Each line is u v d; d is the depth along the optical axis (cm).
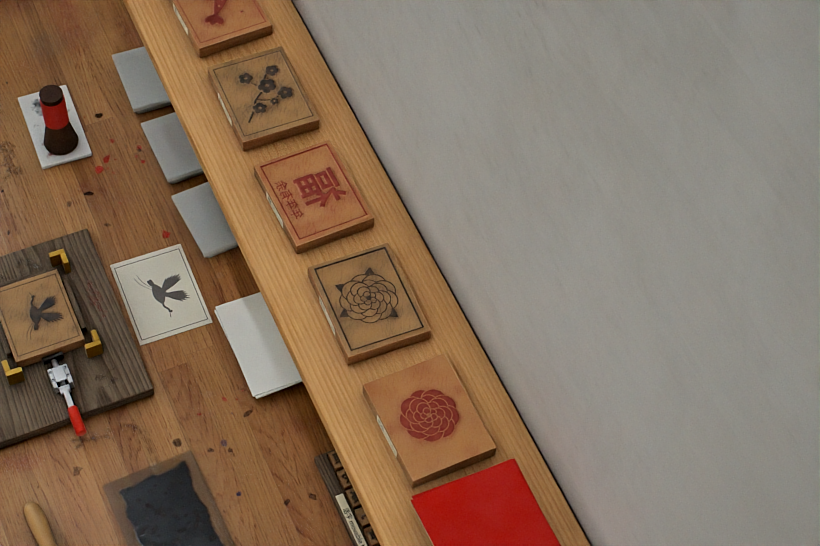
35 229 242.4
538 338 164.1
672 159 122.2
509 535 166.7
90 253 237.9
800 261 109.1
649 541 153.2
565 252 149.3
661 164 124.3
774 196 109.5
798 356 113.7
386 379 177.2
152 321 234.1
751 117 109.0
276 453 222.9
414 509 168.2
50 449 221.7
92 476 219.7
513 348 172.7
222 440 223.7
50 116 243.2
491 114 155.7
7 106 255.6
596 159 135.7
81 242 238.9
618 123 129.2
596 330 148.4
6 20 265.9
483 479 170.2
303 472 221.4
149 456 221.8
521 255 160.8
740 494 130.4
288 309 184.0
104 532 215.1
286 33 207.8
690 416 134.7
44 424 221.5
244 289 238.0
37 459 220.7
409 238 190.4
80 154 249.8
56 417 222.2
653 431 143.4
